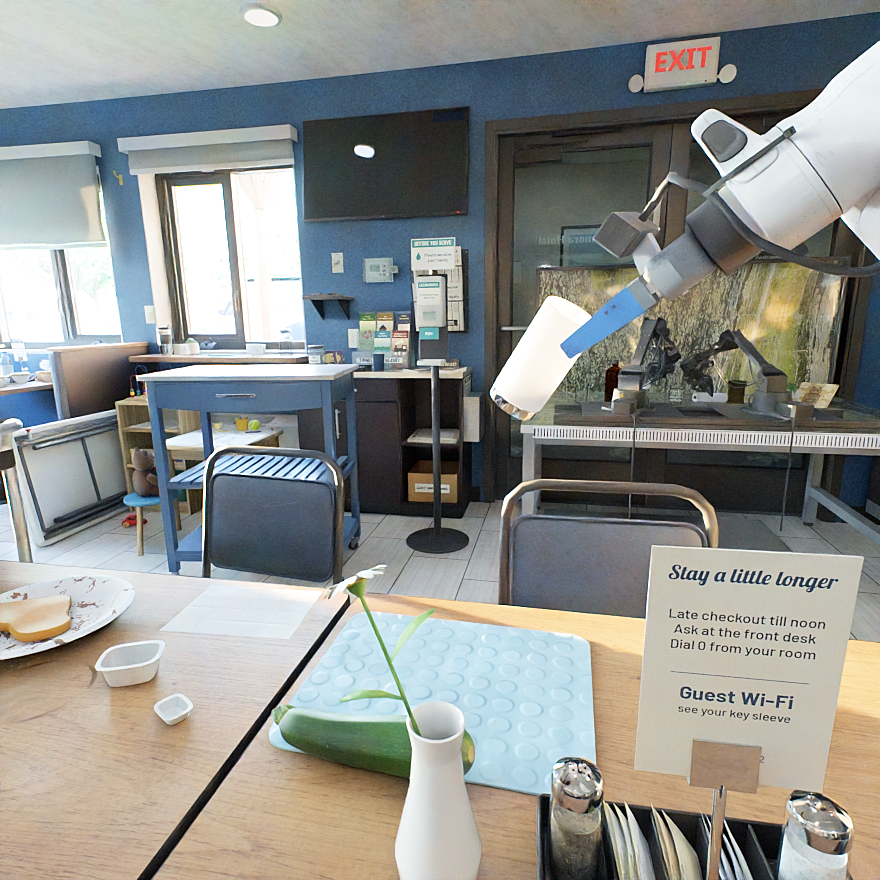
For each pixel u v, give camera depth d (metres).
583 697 0.600
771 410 2.190
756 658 0.307
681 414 2.215
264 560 1.258
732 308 2.982
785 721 0.314
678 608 0.307
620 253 0.476
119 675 0.629
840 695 0.605
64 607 0.780
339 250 3.391
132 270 3.709
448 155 3.073
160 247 3.763
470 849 0.381
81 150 3.504
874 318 2.888
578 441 2.274
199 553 2.430
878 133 0.395
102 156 3.584
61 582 0.847
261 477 1.256
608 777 0.501
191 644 0.713
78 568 0.937
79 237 3.689
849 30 2.669
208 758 0.529
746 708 0.315
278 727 0.563
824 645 0.299
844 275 0.441
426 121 3.085
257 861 0.430
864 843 0.440
